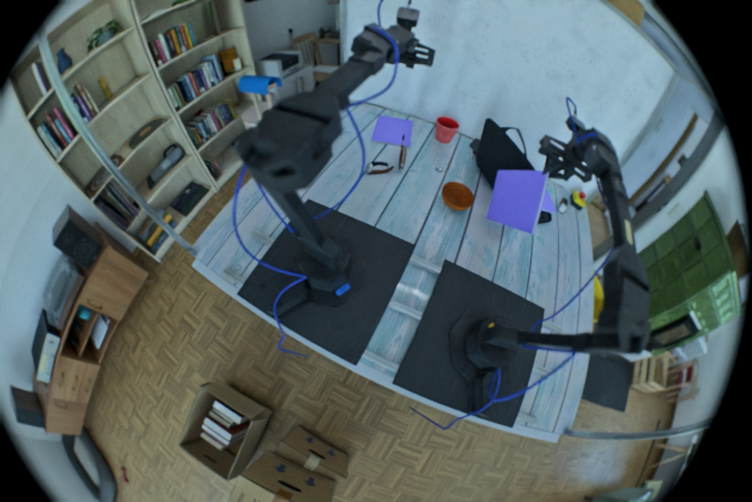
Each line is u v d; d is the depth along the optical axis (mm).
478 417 460
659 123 729
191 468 871
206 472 879
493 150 705
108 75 615
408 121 1020
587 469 724
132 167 1189
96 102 651
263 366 1245
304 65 1878
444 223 758
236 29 1066
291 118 246
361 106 1096
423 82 891
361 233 703
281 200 306
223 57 1281
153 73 785
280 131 241
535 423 442
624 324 140
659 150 843
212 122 1456
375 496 893
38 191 480
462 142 978
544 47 461
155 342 1247
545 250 720
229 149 1997
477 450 1001
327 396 1183
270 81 1199
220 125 1544
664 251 701
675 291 527
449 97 896
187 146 1350
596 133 229
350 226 714
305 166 245
